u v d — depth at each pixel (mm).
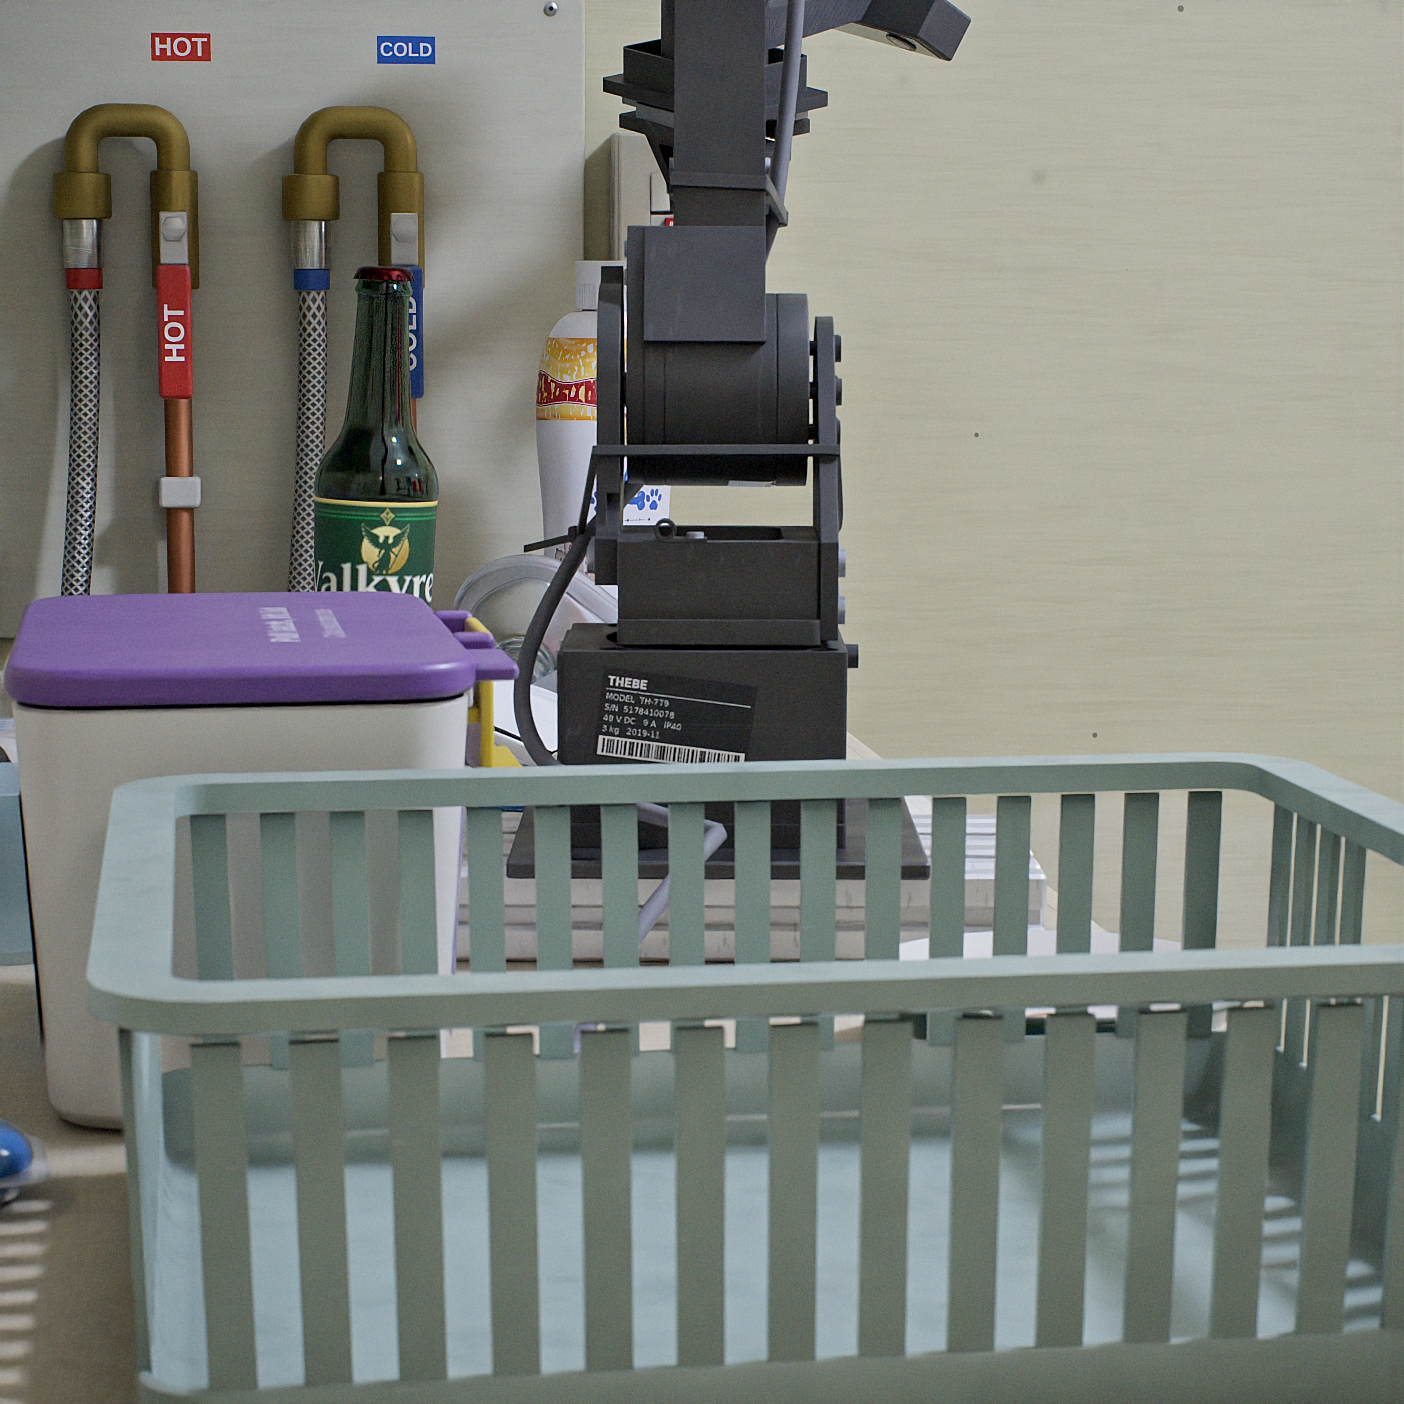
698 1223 580
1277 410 1958
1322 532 1973
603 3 1865
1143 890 837
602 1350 582
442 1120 813
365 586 1598
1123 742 1973
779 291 1903
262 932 829
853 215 1904
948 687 1952
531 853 1042
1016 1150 813
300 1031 557
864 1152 583
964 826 827
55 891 822
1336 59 1934
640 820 1053
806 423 1080
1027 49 1905
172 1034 555
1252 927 2002
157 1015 555
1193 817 837
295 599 980
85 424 1807
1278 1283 707
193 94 1823
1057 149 1916
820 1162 801
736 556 1049
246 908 827
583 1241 578
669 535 1054
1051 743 1966
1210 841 839
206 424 1850
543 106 1853
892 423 1924
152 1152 666
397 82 1839
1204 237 1937
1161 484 1954
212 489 1856
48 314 1828
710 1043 575
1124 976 580
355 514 1594
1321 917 793
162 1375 633
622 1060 573
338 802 793
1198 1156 808
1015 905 832
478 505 1879
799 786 812
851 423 1921
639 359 1078
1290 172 1939
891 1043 580
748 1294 698
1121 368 1940
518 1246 576
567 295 1870
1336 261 1951
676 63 1098
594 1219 577
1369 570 1981
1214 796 838
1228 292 1944
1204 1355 601
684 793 807
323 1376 574
